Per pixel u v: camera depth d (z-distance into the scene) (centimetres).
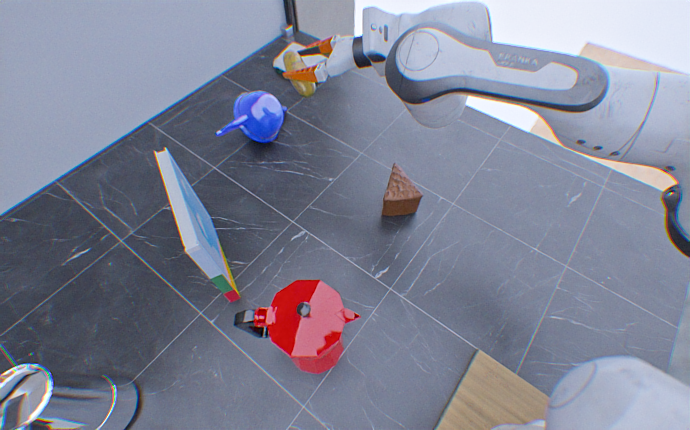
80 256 70.5
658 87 38.0
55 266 69.3
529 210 76.5
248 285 67.1
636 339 61.6
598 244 71.9
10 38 62.4
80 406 45.1
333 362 57.3
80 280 67.7
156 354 60.3
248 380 58.1
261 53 108.5
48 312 64.3
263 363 59.5
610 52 740.7
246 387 57.5
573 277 68.0
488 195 78.7
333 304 47.0
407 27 51.1
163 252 71.0
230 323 63.2
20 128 70.6
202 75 98.0
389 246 71.7
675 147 38.2
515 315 64.0
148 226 74.3
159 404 56.2
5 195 74.6
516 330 62.5
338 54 57.6
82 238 72.8
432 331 62.4
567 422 23.7
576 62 37.9
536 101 39.3
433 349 60.7
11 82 65.7
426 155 85.3
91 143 83.3
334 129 90.2
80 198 78.3
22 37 63.6
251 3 98.6
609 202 77.7
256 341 61.5
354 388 57.4
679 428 20.3
